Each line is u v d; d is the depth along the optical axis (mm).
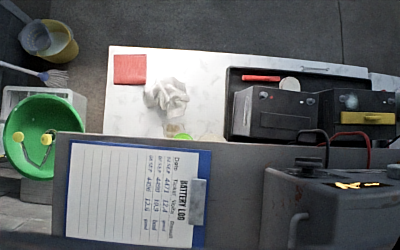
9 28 1519
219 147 508
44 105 838
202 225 492
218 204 499
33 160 828
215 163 505
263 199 489
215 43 1840
